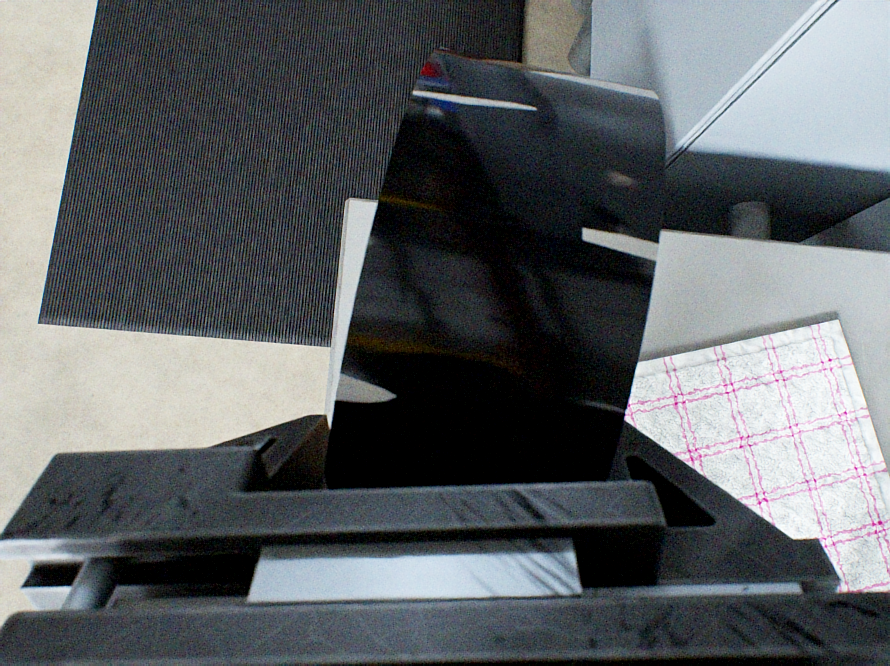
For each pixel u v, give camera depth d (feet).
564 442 0.360
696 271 1.812
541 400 0.356
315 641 0.234
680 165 2.147
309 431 0.420
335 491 0.291
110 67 4.399
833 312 1.833
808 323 1.819
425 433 0.366
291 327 4.207
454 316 0.356
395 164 0.373
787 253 1.851
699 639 0.227
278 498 0.290
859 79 1.634
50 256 4.131
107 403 4.025
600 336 0.353
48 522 0.286
